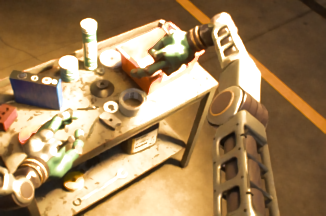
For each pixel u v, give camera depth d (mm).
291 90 2653
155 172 2096
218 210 622
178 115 2379
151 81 1367
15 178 897
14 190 876
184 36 1206
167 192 2027
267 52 2889
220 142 746
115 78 1511
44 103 1351
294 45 2987
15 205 886
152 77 1363
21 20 2766
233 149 688
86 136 1316
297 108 2549
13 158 1226
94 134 1326
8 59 2501
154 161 1896
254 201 613
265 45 2941
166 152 1939
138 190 2013
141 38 1505
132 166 1861
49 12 2865
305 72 2796
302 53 2936
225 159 689
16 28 2704
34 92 1307
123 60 1486
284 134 2389
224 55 996
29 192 909
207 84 1555
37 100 1343
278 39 3011
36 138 1042
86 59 1464
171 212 1957
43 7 2894
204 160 2188
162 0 3151
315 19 3258
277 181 2159
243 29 3037
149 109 1430
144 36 1510
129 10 3006
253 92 839
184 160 2070
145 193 2007
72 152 1148
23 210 1865
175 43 1211
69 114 1183
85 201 1714
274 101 2564
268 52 2891
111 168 1839
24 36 2661
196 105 2451
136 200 1975
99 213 1904
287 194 2113
